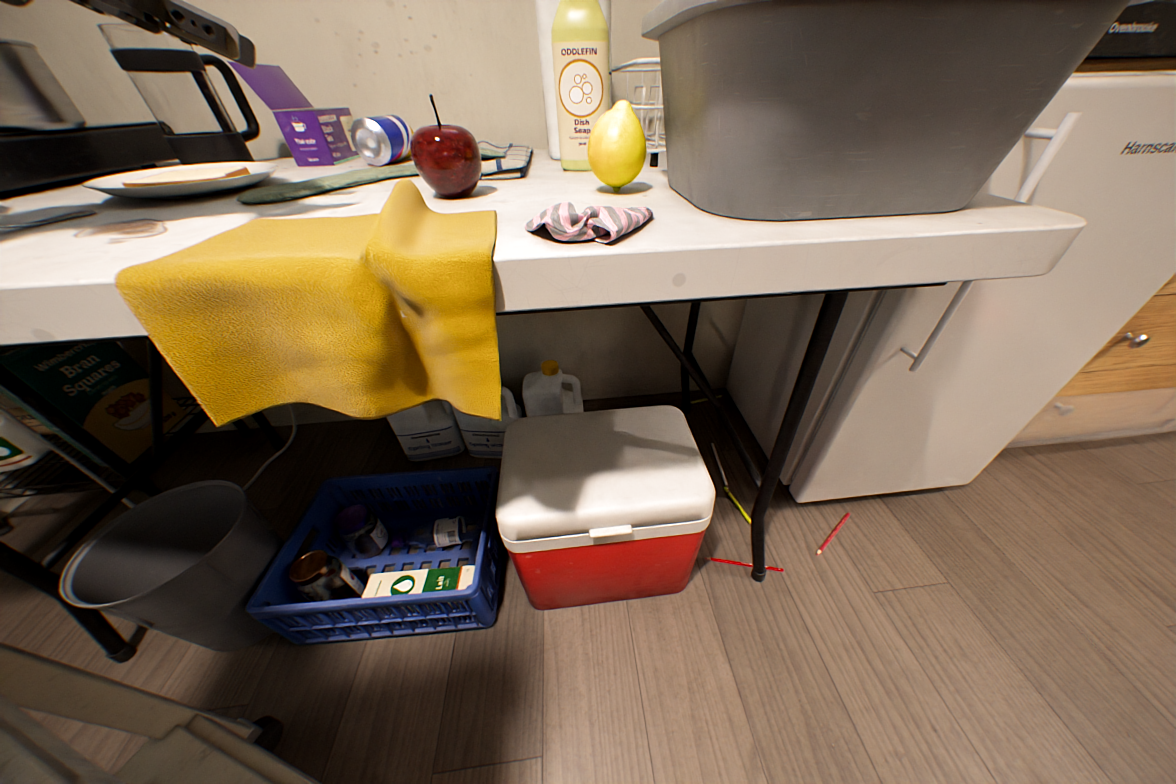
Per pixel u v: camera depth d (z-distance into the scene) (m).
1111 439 1.145
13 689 0.357
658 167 0.591
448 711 0.670
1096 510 0.958
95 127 0.591
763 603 0.801
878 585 0.825
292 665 0.729
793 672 0.705
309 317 0.284
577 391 1.083
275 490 1.054
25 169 0.504
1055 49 0.269
